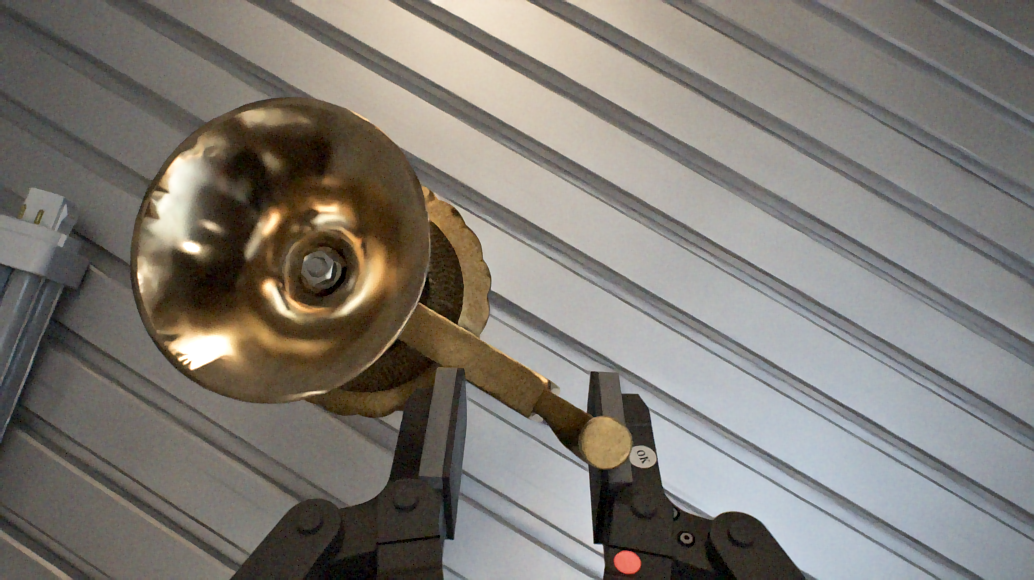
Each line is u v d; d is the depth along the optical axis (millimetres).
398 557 133
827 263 337
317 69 345
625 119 354
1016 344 340
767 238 338
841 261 337
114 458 301
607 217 336
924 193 347
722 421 318
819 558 307
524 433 312
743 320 328
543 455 310
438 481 150
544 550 302
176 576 292
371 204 155
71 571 296
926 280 338
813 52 362
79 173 328
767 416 319
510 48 354
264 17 350
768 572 130
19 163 327
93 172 328
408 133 340
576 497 307
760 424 318
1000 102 362
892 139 353
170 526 300
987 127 358
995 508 327
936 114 358
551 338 334
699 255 347
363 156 152
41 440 306
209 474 301
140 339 312
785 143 350
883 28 367
